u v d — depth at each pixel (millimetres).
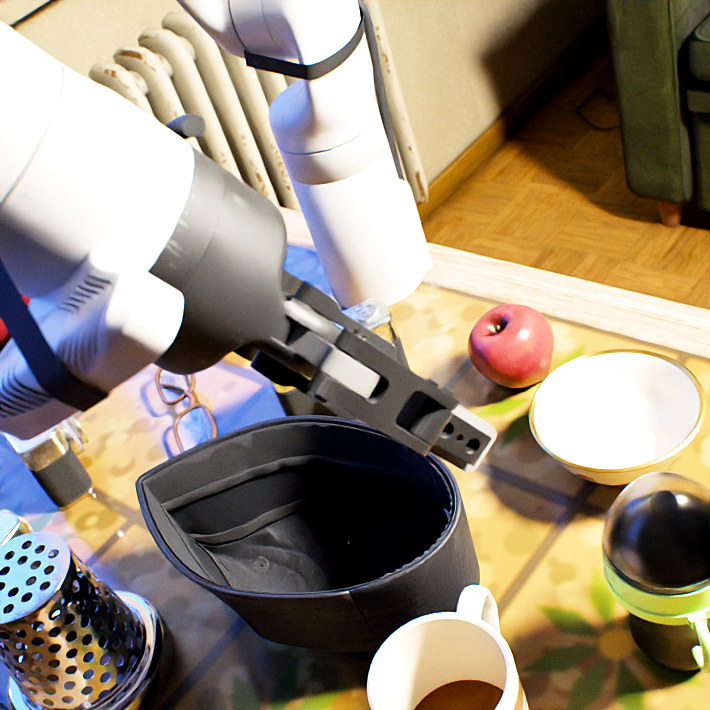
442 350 878
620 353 745
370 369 357
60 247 316
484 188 2251
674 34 1656
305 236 1071
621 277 1902
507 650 537
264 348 360
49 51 1468
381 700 555
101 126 316
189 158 341
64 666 652
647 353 736
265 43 780
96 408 956
